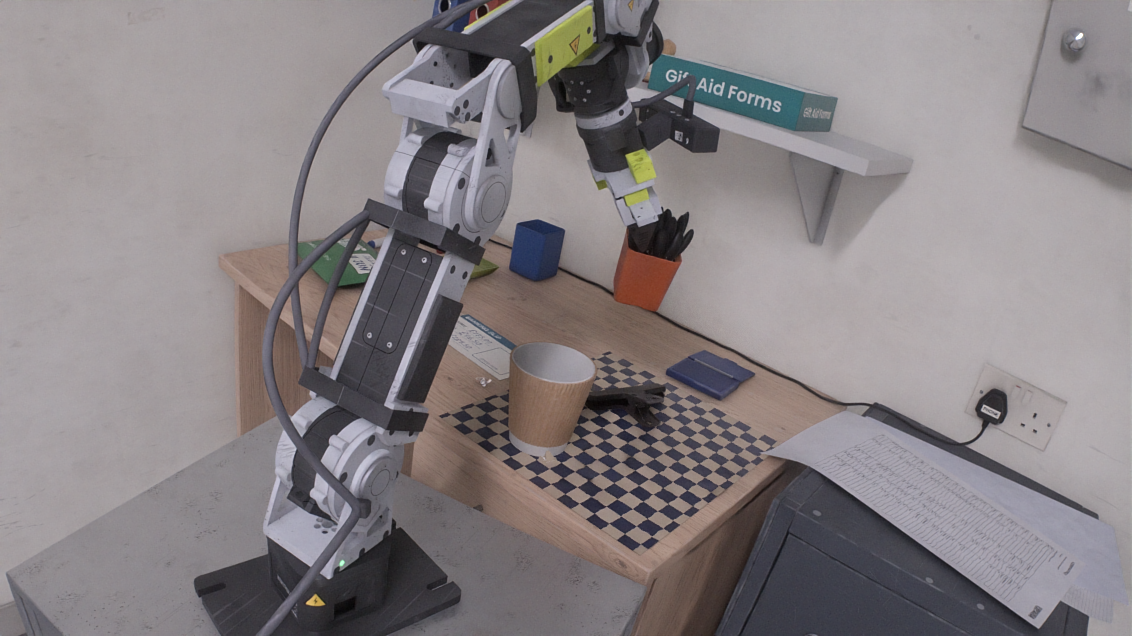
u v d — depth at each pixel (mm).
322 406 546
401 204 539
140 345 1192
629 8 630
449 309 557
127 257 1111
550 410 834
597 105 698
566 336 1202
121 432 1218
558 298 1344
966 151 964
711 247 1282
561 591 673
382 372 548
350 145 1384
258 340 1347
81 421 1141
